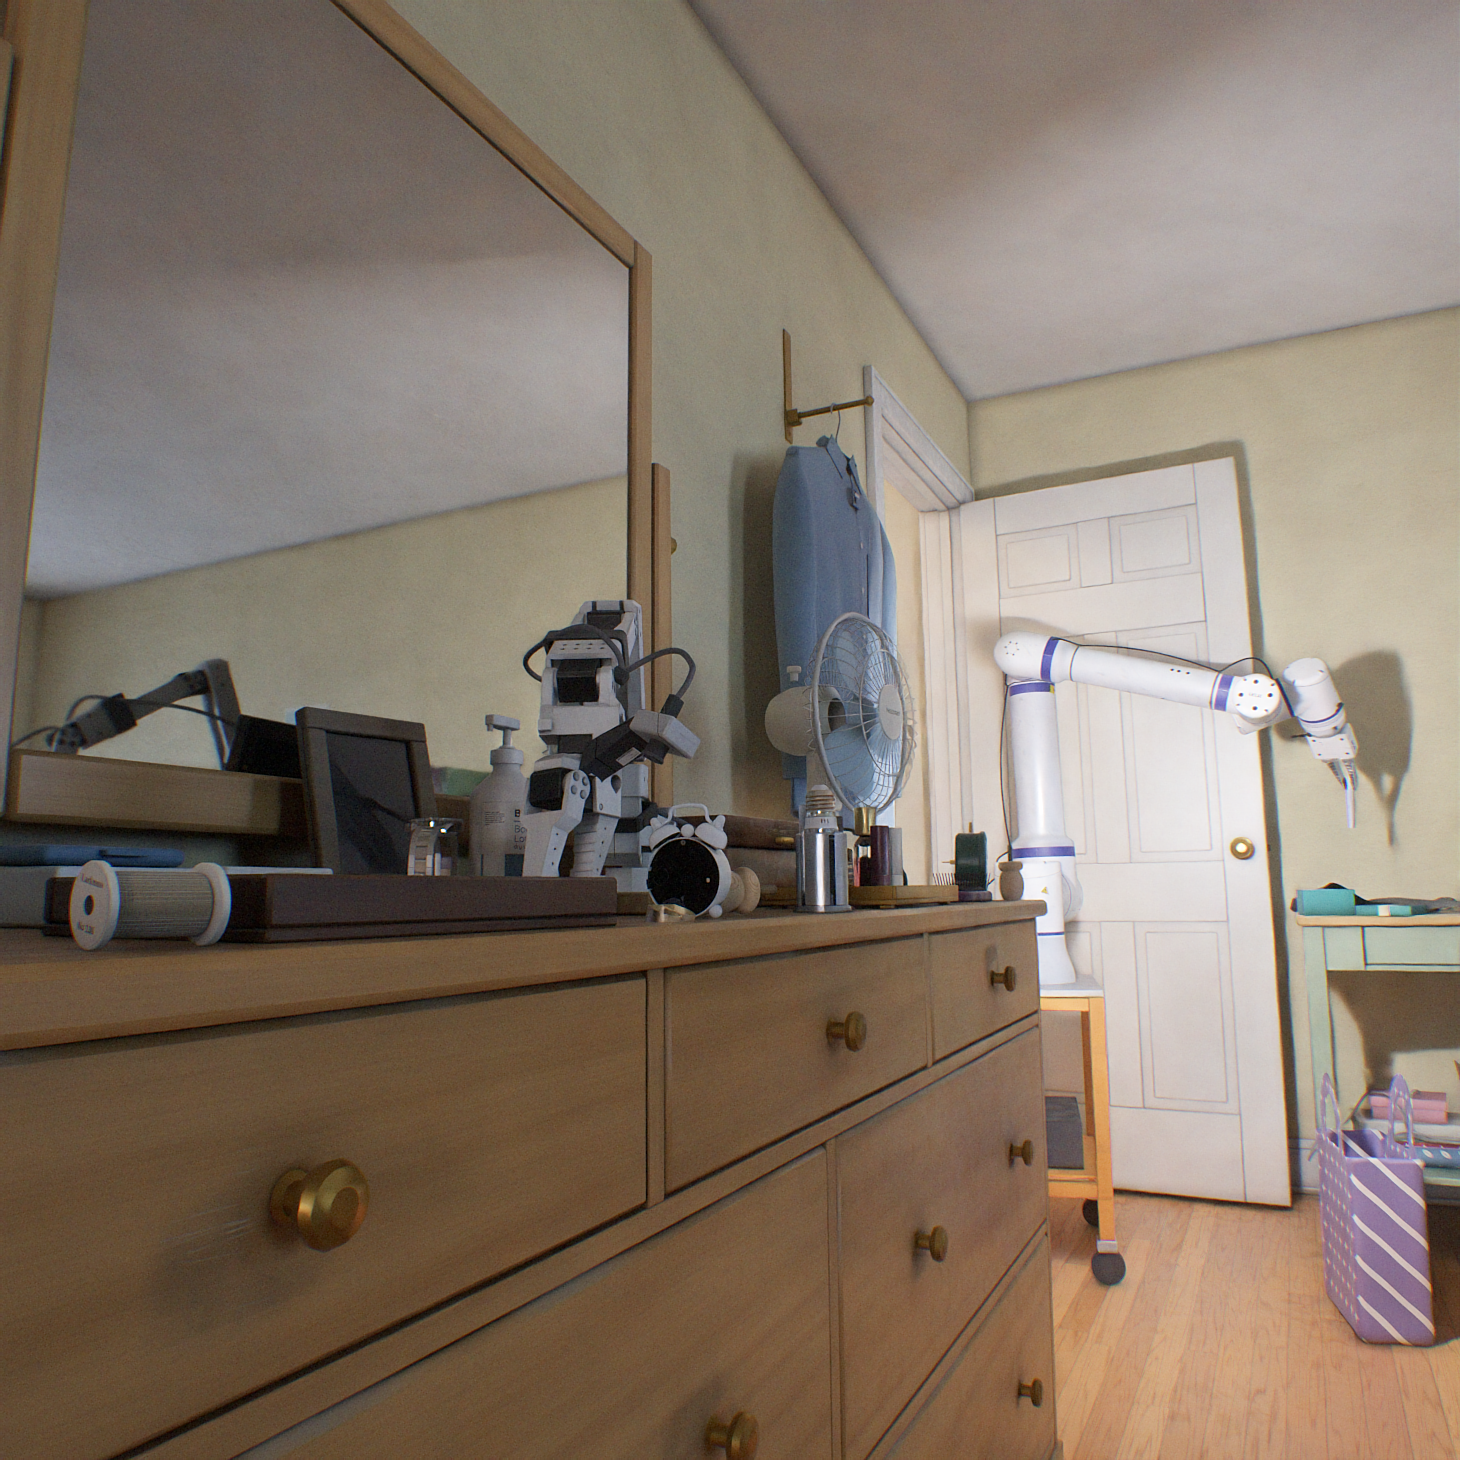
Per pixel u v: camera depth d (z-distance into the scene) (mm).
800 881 943
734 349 2041
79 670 798
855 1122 909
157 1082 358
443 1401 461
